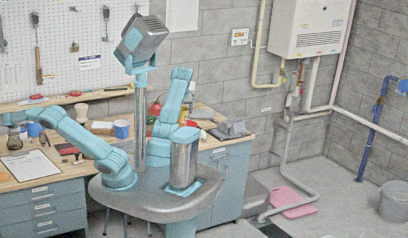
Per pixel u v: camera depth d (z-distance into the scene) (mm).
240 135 3063
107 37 2993
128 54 2111
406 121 3788
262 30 3608
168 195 2279
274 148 4276
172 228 2421
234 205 3462
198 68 3494
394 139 3920
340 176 4288
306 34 3499
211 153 3116
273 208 3810
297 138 4361
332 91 4240
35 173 2634
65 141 2976
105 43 3038
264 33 3630
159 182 2374
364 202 3935
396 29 3665
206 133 3181
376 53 3870
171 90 2518
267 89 3909
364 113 4112
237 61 3632
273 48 3628
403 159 3890
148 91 3384
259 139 4133
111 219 3576
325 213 3778
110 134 3099
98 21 2947
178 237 2439
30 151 2843
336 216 3747
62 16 2824
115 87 3205
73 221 2842
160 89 3423
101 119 3284
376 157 4112
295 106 3954
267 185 4105
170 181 2313
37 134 2999
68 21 2856
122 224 3530
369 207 3873
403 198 3828
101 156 2164
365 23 3884
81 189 2763
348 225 3647
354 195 4023
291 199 3888
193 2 3221
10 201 2573
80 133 2147
